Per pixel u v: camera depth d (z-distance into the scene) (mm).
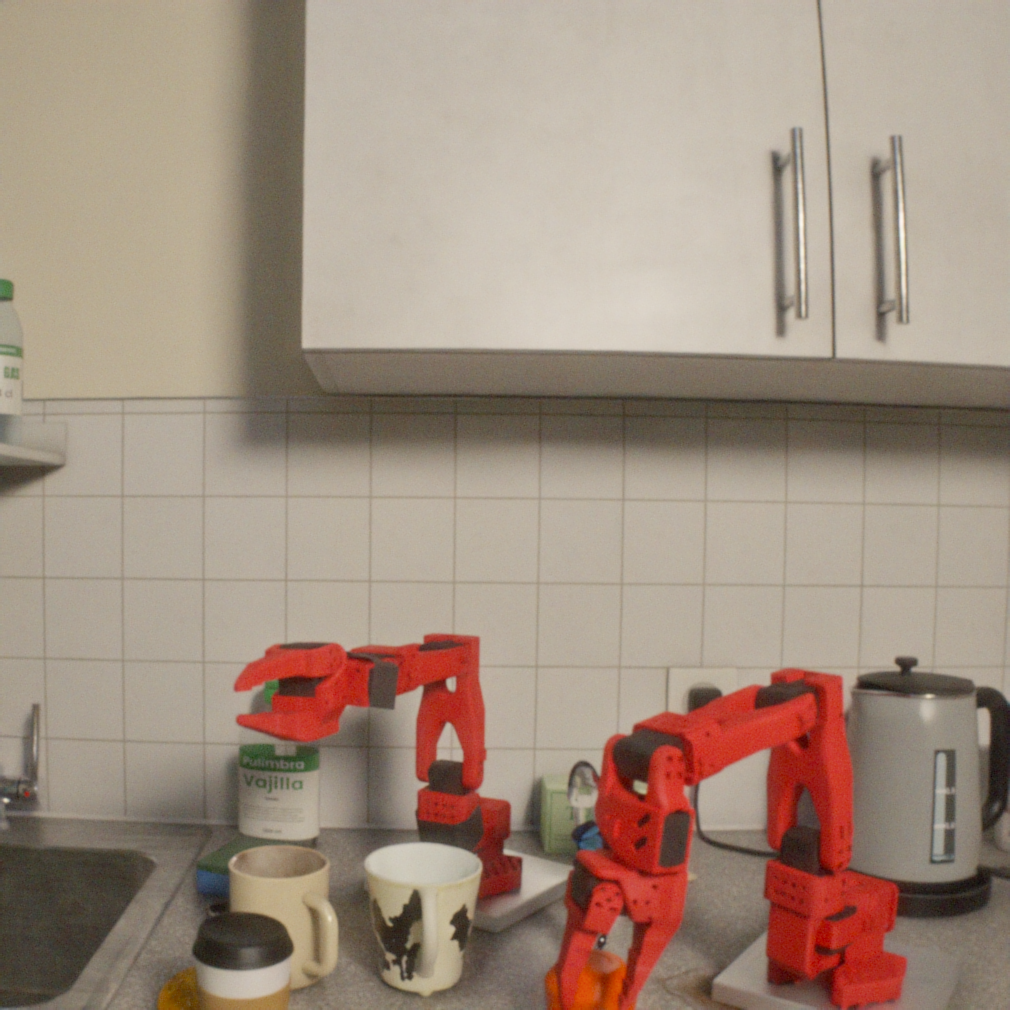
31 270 1164
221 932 610
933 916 850
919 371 867
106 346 1164
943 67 805
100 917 1065
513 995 738
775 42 812
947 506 1119
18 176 1159
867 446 1120
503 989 749
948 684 882
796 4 809
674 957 799
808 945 659
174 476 1159
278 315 1153
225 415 1153
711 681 1131
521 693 1152
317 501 1153
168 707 1172
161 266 1157
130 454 1160
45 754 1182
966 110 806
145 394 1164
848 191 816
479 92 827
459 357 876
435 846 803
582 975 647
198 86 1145
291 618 1160
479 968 787
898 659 922
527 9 821
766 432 1125
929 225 813
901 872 870
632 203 826
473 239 833
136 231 1156
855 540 1126
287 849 812
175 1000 677
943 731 868
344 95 832
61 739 1180
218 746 1171
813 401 1111
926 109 808
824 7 808
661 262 827
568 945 586
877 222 816
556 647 1148
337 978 769
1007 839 1015
